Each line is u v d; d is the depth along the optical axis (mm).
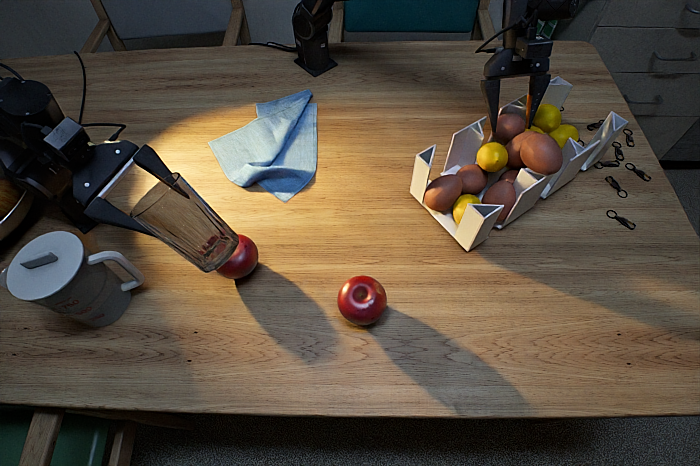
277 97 914
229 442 1202
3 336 623
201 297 649
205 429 1224
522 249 674
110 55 1043
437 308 623
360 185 763
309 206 741
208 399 562
